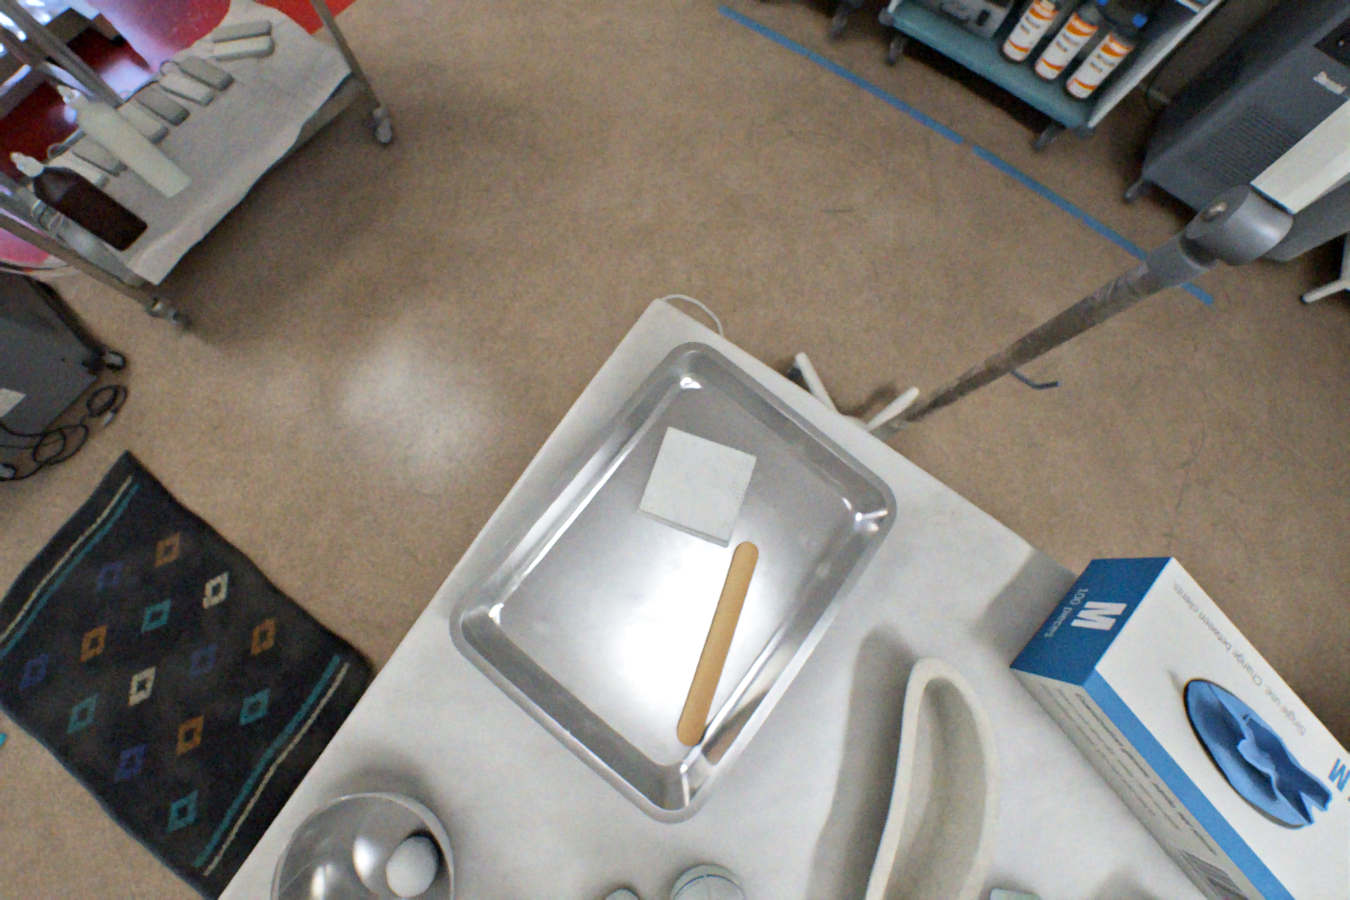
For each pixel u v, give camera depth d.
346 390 1.187
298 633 1.031
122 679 0.980
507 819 0.306
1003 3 1.350
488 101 1.445
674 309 0.408
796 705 0.336
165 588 1.035
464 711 0.321
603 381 0.387
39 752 0.932
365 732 0.313
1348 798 0.275
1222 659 0.294
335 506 1.115
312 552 1.085
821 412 0.392
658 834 0.310
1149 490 1.257
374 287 1.262
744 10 1.622
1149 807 0.304
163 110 1.102
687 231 1.362
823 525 0.368
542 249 1.319
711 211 1.384
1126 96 1.626
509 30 1.531
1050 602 0.365
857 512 0.371
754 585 0.354
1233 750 0.270
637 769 0.311
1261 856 0.263
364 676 1.010
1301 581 1.218
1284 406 1.361
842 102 1.534
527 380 1.223
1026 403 1.298
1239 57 1.219
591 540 0.355
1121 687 0.286
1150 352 1.372
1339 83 1.011
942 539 0.372
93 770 0.927
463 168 1.375
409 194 1.342
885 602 0.358
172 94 1.138
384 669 0.325
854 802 0.321
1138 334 1.386
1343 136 0.282
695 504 0.359
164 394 1.153
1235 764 0.271
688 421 0.382
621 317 1.281
